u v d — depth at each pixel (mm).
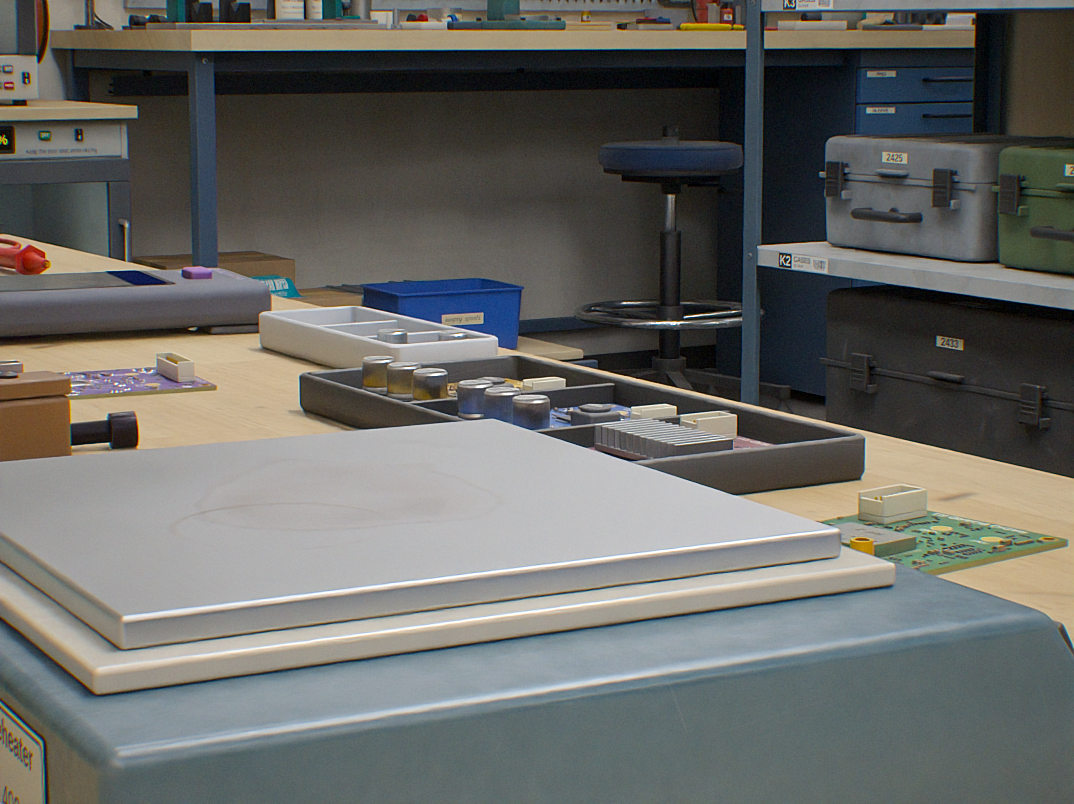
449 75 5527
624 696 327
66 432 632
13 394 622
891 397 3687
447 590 348
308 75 5335
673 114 6025
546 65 4969
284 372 947
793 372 5663
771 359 5735
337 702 314
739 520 388
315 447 456
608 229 5967
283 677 326
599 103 5902
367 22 4923
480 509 397
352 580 346
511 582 353
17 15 4618
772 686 340
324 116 5504
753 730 339
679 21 5743
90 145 4611
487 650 341
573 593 359
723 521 387
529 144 5810
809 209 5558
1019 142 3655
